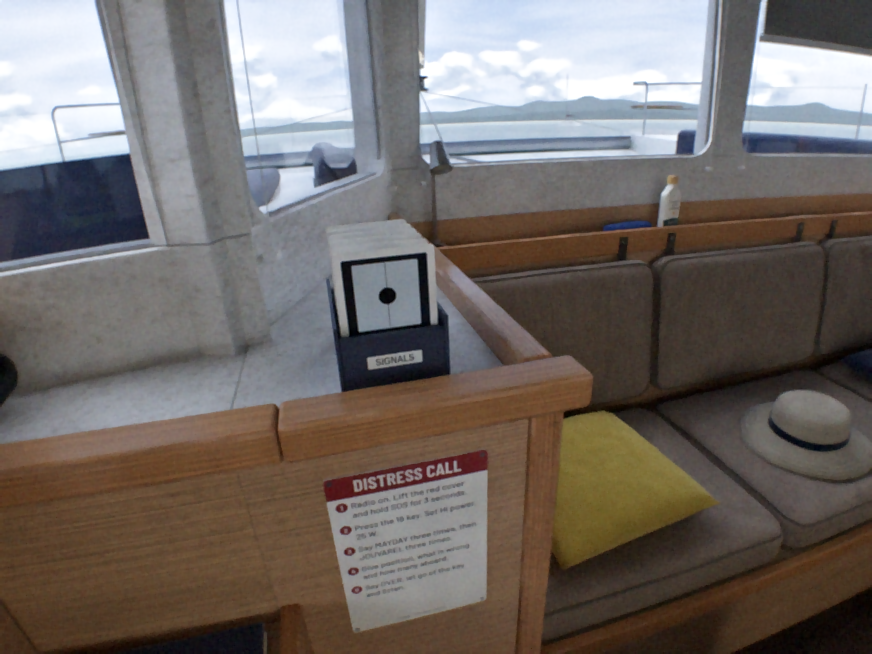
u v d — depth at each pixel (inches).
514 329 20.12
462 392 15.66
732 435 47.63
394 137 46.24
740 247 55.53
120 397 18.23
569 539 33.49
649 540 36.70
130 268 19.12
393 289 16.90
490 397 15.61
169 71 16.61
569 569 34.64
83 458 13.02
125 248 19.21
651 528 35.15
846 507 38.46
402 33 42.78
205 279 19.92
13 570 14.30
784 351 57.20
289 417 14.69
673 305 51.47
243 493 15.41
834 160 60.89
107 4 15.58
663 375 53.66
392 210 48.05
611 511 34.67
